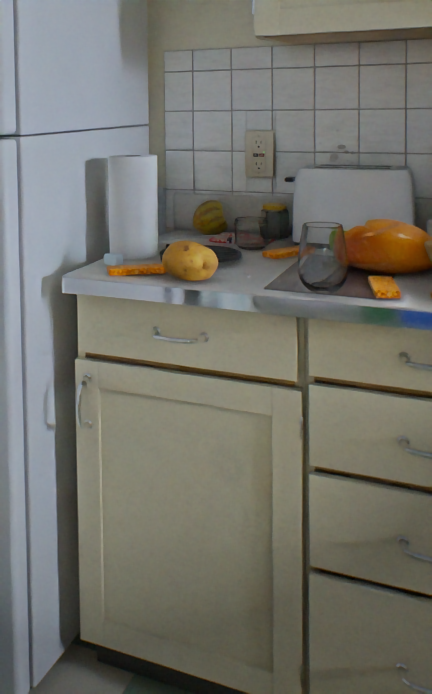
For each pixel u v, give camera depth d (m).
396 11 1.644
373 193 1.802
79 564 1.738
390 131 1.964
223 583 1.598
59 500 1.777
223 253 1.771
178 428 1.620
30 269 1.656
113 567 1.709
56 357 1.757
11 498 1.613
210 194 2.169
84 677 1.776
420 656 1.428
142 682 1.757
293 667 1.535
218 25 2.148
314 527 1.499
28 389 1.656
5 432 1.607
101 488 1.708
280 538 1.530
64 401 1.792
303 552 1.528
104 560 1.718
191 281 1.582
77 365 1.708
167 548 1.649
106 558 1.716
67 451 1.808
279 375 1.511
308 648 1.540
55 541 1.764
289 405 1.506
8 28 1.572
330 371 1.467
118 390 1.667
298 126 2.064
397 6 1.642
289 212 2.073
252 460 1.554
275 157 2.102
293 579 1.524
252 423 1.549
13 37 1.590
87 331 1.691
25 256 1.639
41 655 1.716
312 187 1.862
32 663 1.693
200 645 1.629
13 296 1.600
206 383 1.578
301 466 1.504
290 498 1.516
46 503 1.727
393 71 1.952
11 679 1.640
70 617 1.830
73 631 1.844
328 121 2.029
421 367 1.354
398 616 1.441
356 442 1.454
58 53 1.749
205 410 1.591
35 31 1.662
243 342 1.538
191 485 1.615
